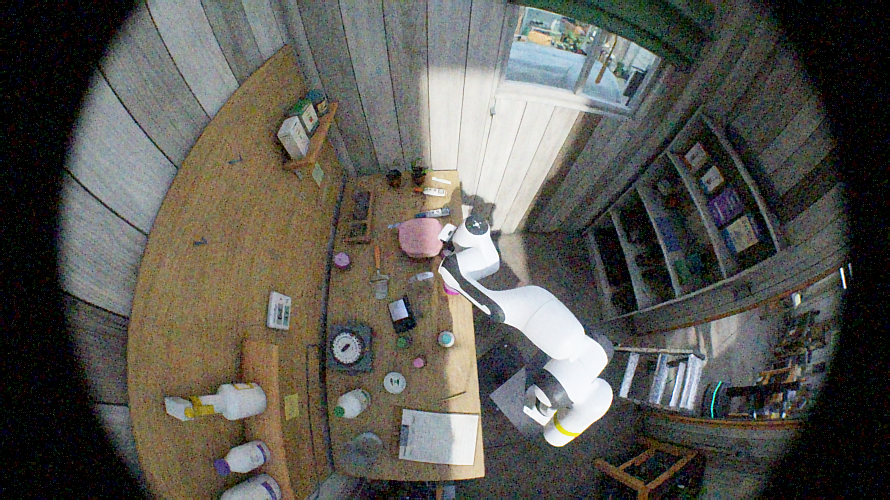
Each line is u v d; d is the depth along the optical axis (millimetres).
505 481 1137
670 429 943
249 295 414
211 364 251
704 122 689
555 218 1813
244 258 409
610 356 407
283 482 229
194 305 243
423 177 1053
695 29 298
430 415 692
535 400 778
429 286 906
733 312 701
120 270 93
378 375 748
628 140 1000
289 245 615
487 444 1287
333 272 905
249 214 430
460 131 991
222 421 220
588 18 422
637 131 927
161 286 172
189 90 187
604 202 1604
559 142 1056
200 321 251
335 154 962
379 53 611
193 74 181
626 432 1251
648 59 3328
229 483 145
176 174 206
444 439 653
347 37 529
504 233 2011
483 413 1396
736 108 531
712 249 915
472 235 623
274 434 281
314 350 690
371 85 726
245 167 401
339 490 533
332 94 725
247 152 400
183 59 139
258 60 360
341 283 888
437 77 732
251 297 421
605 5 363
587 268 1915
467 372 773
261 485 185
